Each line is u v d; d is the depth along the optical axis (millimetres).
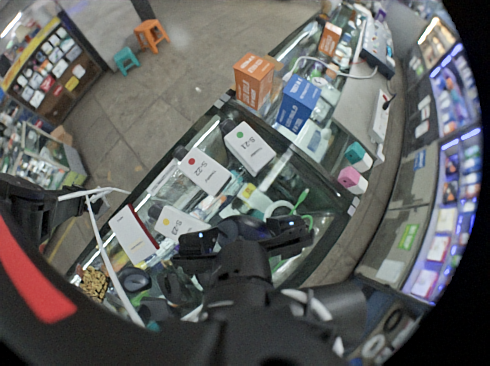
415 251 274
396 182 827
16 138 833
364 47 364
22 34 904
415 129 744
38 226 108
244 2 2398
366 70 388
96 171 1642
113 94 2025
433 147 422
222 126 401
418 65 735
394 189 817
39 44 1124
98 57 2049
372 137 314
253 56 357
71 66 1765
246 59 357
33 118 1625
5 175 86
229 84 1661
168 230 328
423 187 440
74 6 1049
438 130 392
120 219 405
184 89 1755
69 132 2027
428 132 524
